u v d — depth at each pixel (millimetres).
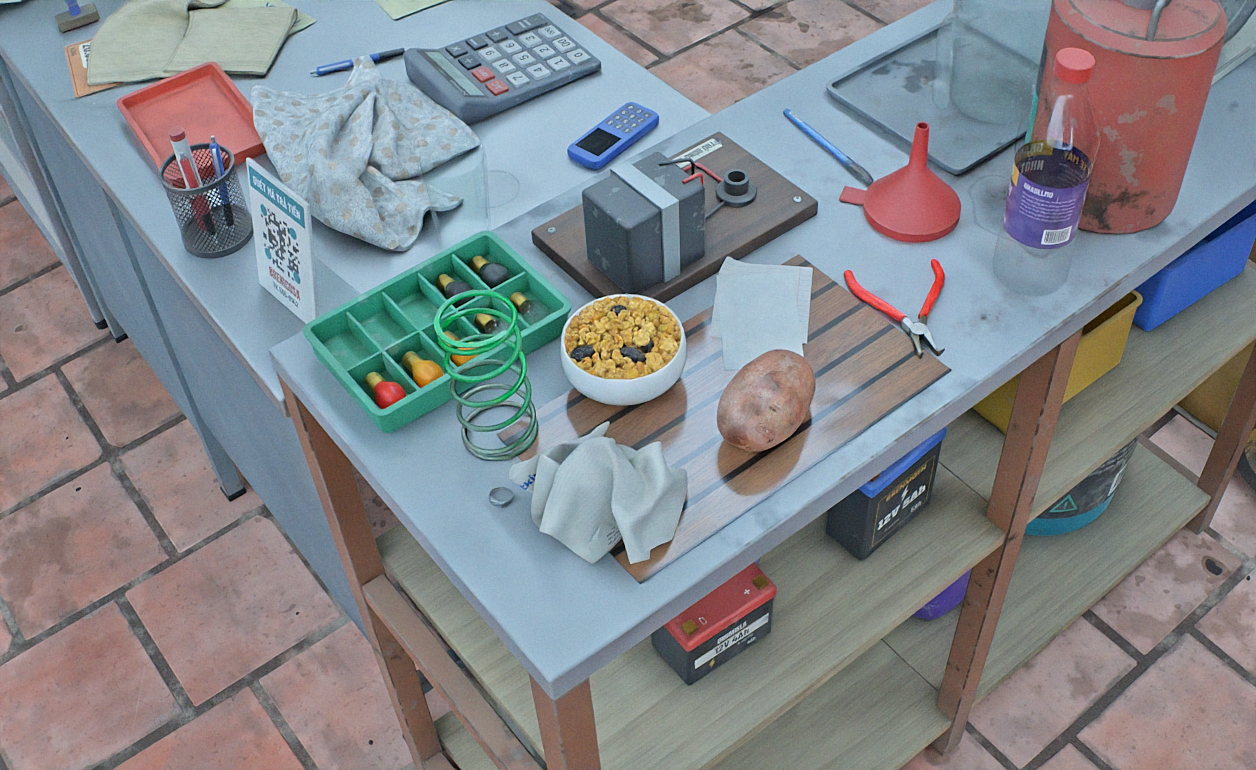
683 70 2972
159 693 1975
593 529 1071
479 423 1171
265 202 1341
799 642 1387
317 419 1214
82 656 2024
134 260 1823
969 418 1578
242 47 1735
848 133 1418
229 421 1839
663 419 1162
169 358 1971
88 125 1659
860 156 1391
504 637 1041
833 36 3036
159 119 1650
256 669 2000
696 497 1103
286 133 1577
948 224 1298
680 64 2988
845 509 1416
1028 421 1337
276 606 2073
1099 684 1907
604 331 1155
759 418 1092
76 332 2509
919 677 1822
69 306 2559
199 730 1931
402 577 1467
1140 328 1662
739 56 2998
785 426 1102
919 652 1848
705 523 1085
